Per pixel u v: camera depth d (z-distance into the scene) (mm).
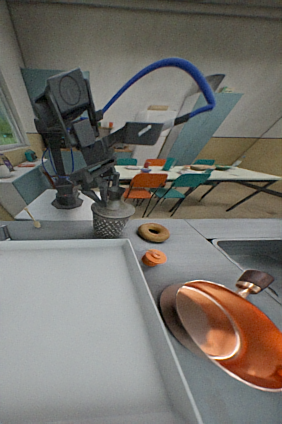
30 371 158
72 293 237
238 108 2365
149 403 141
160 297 237
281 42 1751
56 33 1633
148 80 2017
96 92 2115
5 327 194
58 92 134
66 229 400
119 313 211
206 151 3061
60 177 528
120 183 1921
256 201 2364
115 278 263
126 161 1912
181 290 246
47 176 1306
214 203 2261
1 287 243
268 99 2269
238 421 135
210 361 143
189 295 239
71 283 252
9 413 134
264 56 1851
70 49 1741
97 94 2136
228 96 1956
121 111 2344
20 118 1694
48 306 218
